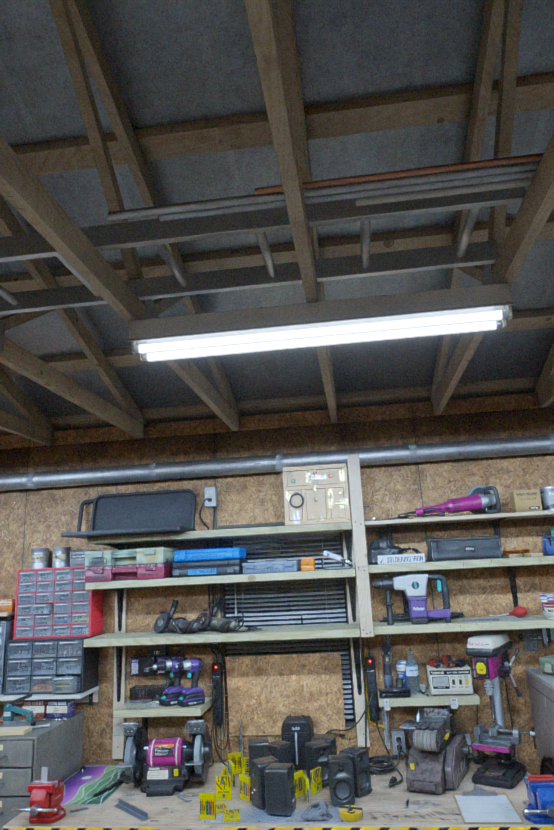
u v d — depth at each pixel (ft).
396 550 10.693
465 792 8.547
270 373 11.281
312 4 5.942
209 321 6.358
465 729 10.213
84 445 12.365
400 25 6.114
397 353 10.790
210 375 11.318
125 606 11.394
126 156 6.892
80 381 11.448
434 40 6.240
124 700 10.996
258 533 10.475
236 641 11.139
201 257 8.678
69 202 7.927
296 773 8.894
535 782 7.576
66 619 11.094
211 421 12.140
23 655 10.852
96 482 11.794
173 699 10.345
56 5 5.283
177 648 11.143
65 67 6.441
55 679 10.445
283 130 3.773
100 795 9.277
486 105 6.411
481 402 11.535
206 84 6.611
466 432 11.432
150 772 9.448
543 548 10.108
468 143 6.964
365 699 10.420
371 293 9.460
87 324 10.034
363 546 10.195
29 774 9.200
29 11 5.972
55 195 7.836
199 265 8.740
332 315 6.196
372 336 6.373
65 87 6.626
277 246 8.564
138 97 6.729
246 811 8.376
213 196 7.872
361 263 6.298
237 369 11.162
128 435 12.295
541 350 10.753
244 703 10.729
